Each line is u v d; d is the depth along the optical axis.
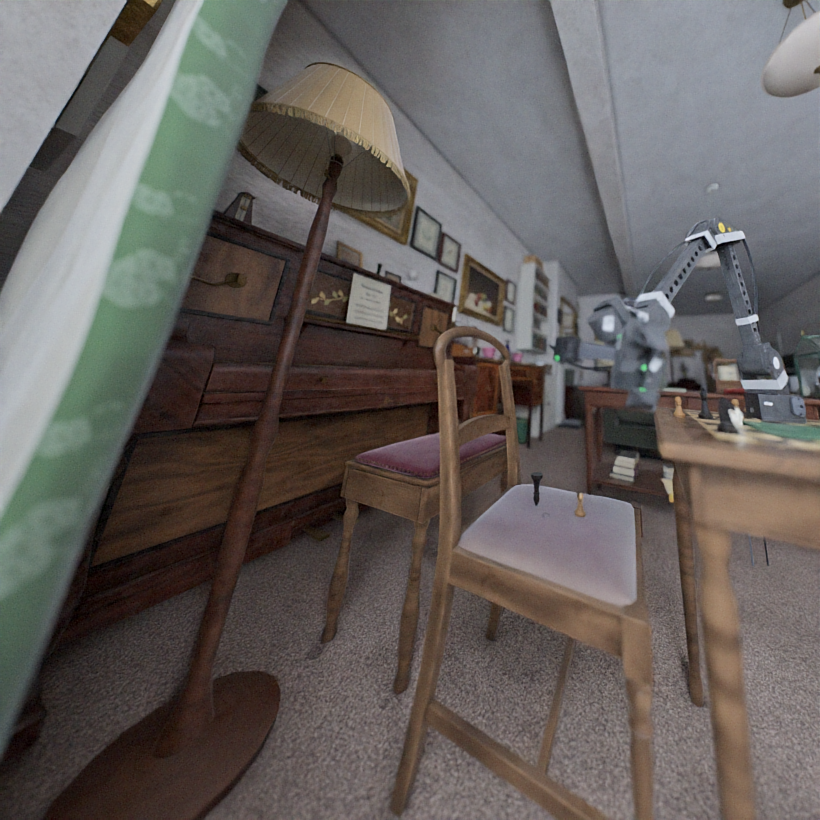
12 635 0.232
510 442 0.926
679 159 2.552
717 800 0.518
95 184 0.412
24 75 0.452
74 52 0.501
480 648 0.782
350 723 0.605
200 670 0.555
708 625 0.361
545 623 0.463
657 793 0.523
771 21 1.555
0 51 0.429
